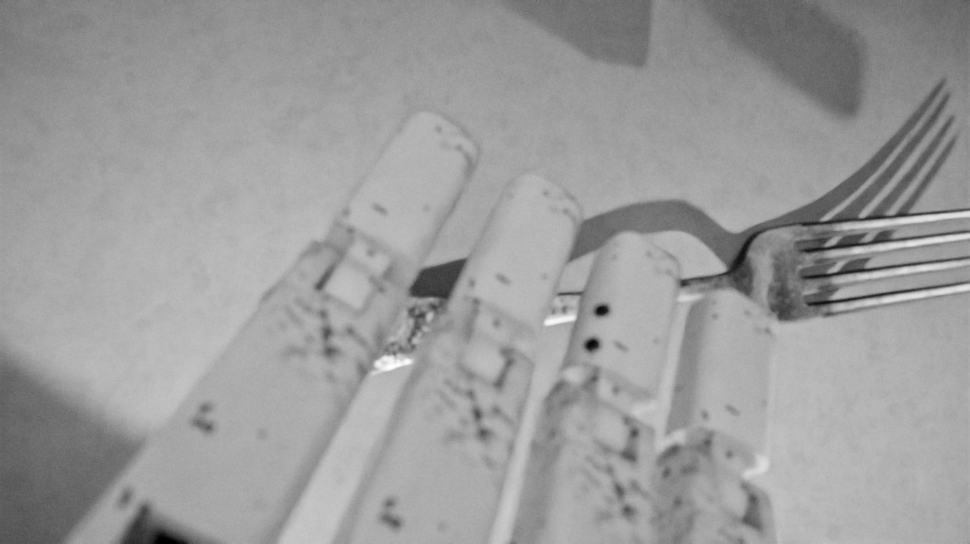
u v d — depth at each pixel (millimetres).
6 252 131
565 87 156
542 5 157
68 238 134
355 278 80
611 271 99
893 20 175
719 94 164
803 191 166
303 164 144
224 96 142
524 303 87
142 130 138
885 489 165
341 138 146
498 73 153
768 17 168
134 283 136
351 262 82
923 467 167
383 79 148
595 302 96
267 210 142
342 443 141
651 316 95
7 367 130
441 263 148
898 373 168
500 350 83
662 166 160
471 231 150
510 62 154
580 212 102
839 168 169
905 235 171
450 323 82
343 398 67
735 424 91
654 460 82
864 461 164
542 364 150
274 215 142
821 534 161
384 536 58
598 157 157
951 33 178
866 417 165
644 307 95
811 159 168
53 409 131
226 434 58
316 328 70
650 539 73
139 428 134
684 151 161
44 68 135
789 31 169
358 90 147
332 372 67
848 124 170
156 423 134
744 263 156
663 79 161
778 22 169
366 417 142
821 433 163
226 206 140
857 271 161
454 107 151
